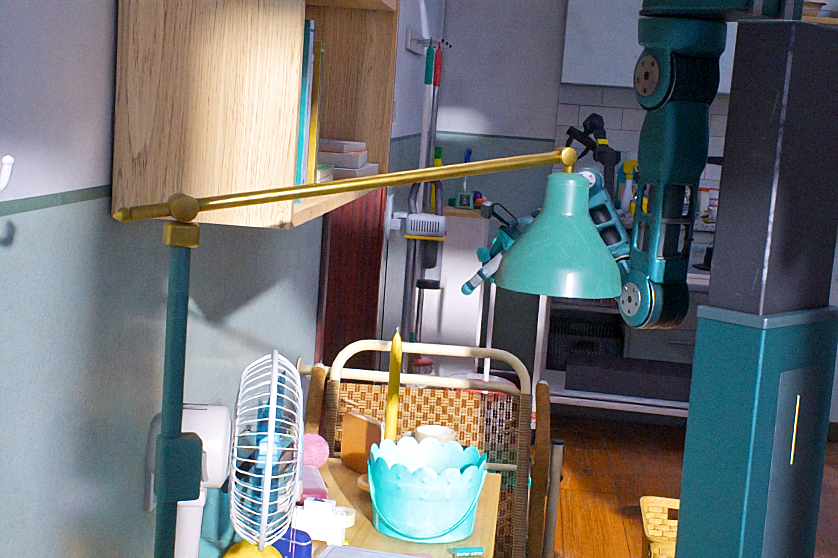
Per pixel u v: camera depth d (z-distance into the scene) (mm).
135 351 1613
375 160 2356
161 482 1274
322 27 2334
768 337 1775
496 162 1378
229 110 1437
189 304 1851
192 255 1845
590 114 5522
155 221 1650
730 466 1810
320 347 3011
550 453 2695
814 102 1803
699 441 1841
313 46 1648
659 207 1950
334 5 2290
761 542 1845
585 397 5578
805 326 1851
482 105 6015
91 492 1493
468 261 5135
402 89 4446
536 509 2670
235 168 1445
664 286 1978
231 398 2177
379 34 2327
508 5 5948
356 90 2343
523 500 2678
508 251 1423
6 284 1199
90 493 1490
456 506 2047
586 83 5666
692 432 1848
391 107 2343
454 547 2038
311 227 2826
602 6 5619
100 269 1455
